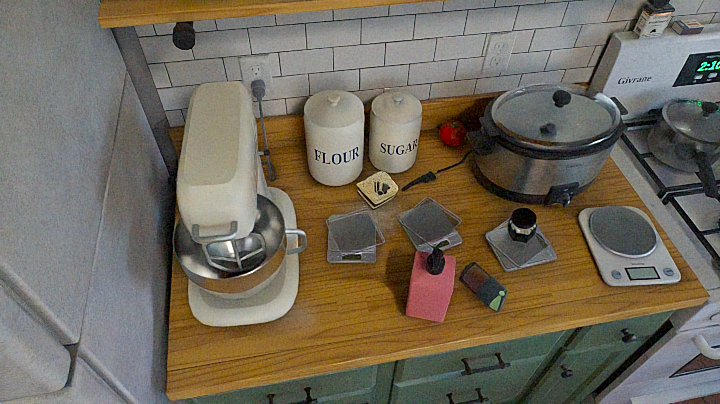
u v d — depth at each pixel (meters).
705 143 1.212
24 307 0.566
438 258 0.887
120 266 0.852
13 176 0.557
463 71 1.282
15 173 0.562
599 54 1.326
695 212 1.254
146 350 0.928
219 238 0.768
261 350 0.961
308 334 0.984
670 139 1.266
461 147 1.334
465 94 1.343
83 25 0.833
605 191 1.244
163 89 1.154
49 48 0.692
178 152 1.270
